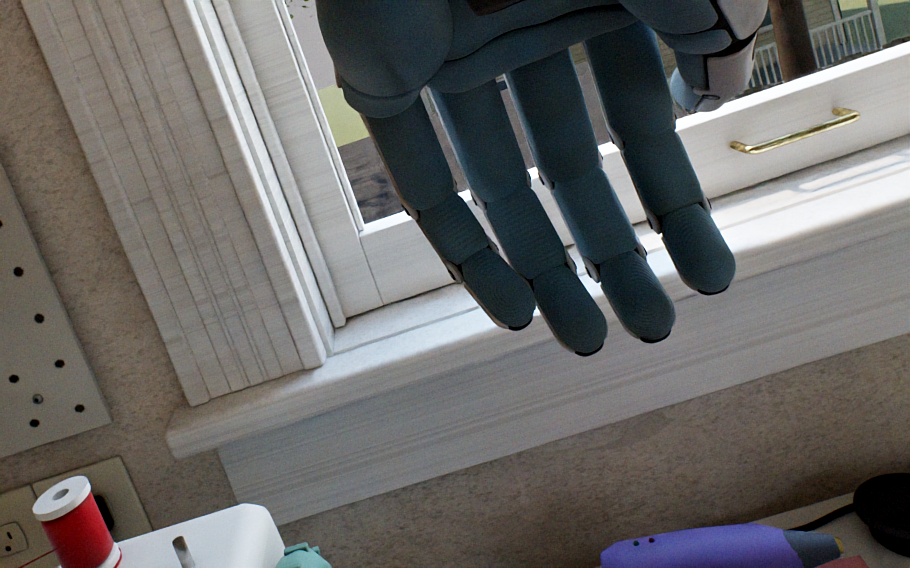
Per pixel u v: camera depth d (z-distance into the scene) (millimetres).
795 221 565
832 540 455
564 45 167
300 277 614
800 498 642
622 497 645
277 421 583
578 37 165
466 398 611
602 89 194
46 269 596
